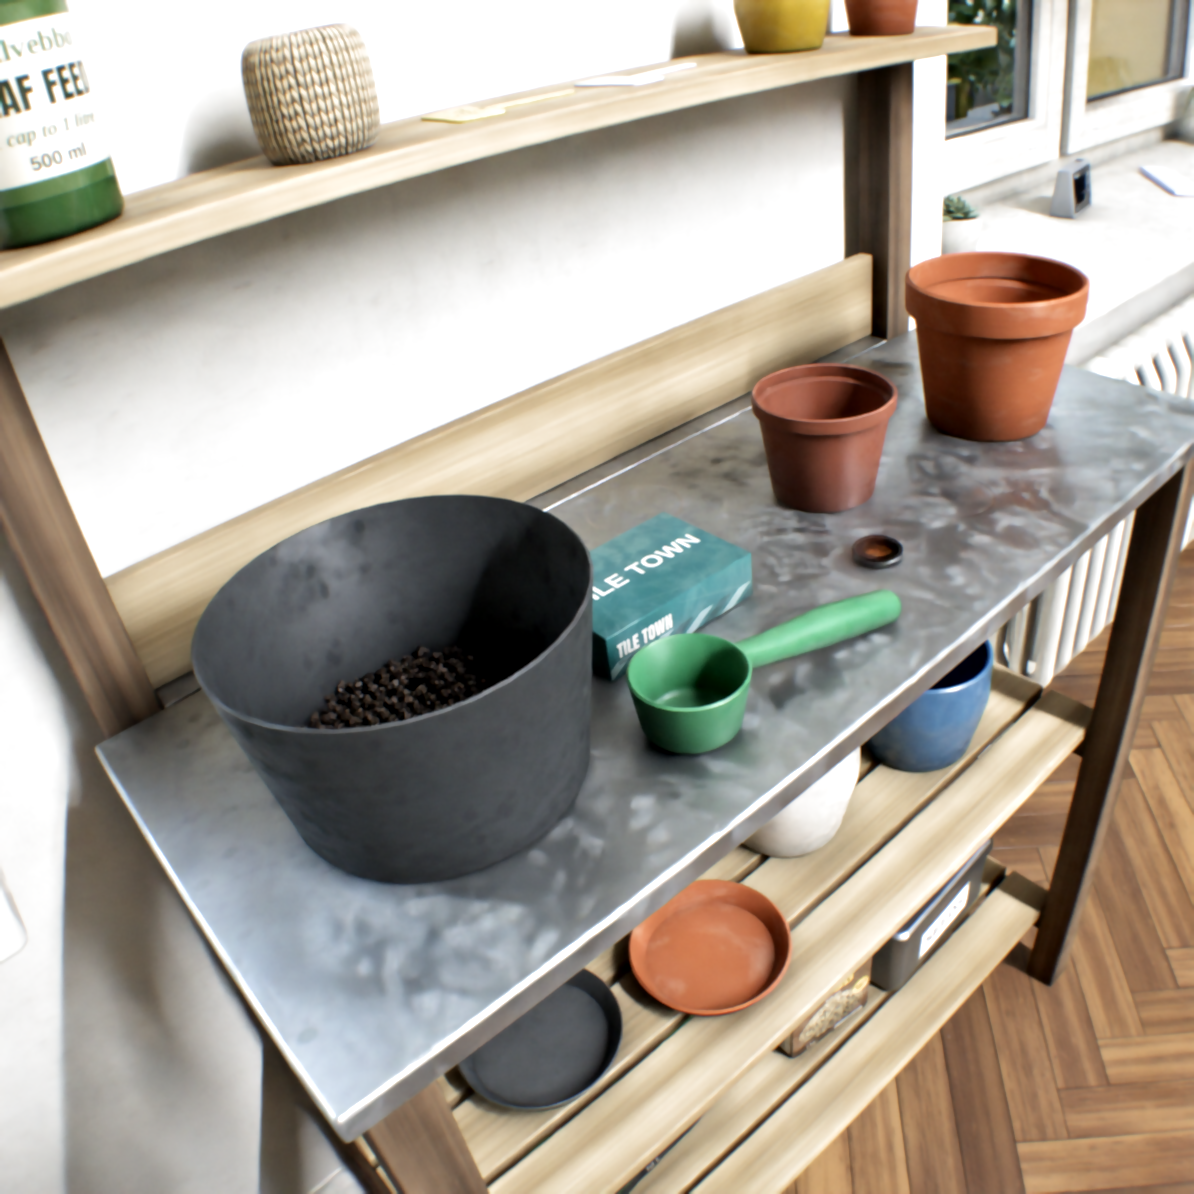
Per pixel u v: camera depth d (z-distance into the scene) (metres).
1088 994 1.314
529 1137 0.785
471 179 0.734
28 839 0.695
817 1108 1.100
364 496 0.741
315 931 0.499
